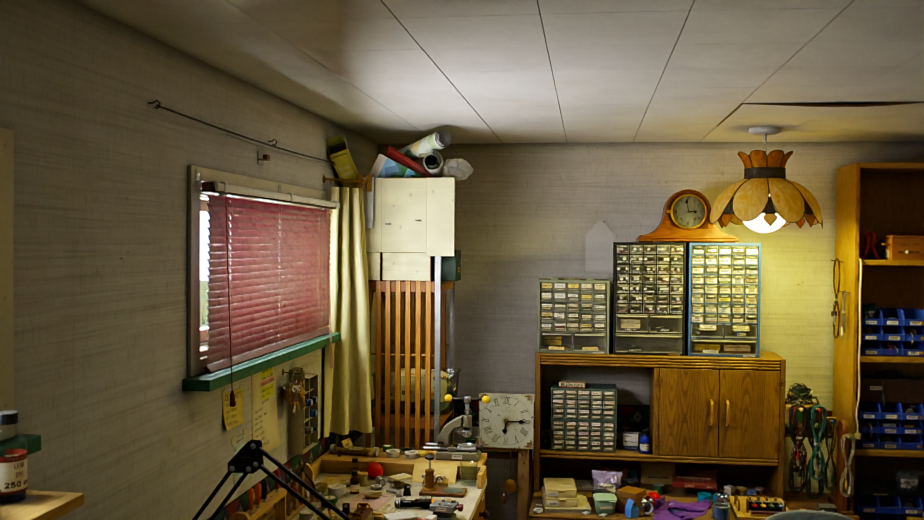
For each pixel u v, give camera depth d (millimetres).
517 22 1913
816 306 4068
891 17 1826
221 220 2375
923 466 3975
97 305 1860
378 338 3638
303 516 2651
